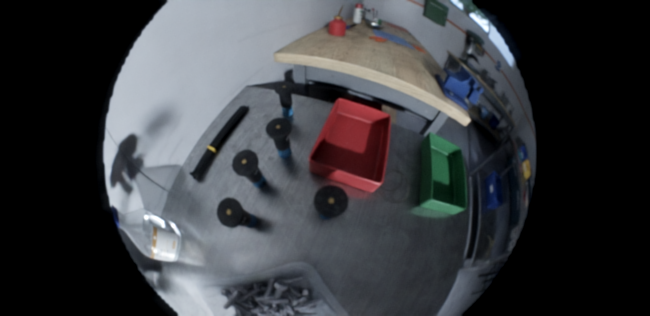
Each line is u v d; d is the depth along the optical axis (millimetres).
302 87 574
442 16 826
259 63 390
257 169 198
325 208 156
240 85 359
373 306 129
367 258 180
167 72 130
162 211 176
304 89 580
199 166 233
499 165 1295
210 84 257
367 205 225
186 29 110
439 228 196
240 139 280
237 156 184
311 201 227
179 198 202
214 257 160
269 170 250
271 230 199
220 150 265
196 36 146
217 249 169
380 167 238
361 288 152
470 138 1532
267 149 271
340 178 228
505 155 1464
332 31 543
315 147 232
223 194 221
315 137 288
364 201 229
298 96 350
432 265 157
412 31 1460
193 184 222
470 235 809
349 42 506
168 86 148
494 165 1289
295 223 208
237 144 274
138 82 66
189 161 247
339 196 164
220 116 314
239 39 264
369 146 279
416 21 1262
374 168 256
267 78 466
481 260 440
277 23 352
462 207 185
